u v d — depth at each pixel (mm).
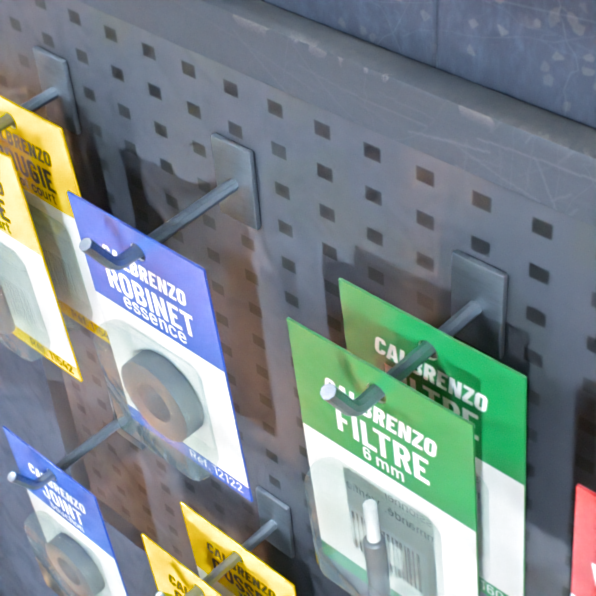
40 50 623
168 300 540
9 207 607
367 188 501
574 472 499
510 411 458
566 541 526
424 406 443
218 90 539
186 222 545
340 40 483
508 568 521
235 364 649
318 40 484
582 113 428
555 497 516
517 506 490
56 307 636
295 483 668
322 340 467
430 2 452
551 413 491
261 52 505
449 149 457
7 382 948
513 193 445
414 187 480
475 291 481
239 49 515
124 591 778
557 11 414
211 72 536
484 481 497
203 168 577
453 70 460
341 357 464
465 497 457
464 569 488
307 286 566
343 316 503
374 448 485
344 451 503
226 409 560
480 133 442
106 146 630
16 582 1199
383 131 477
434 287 502
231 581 719
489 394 462
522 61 435
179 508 793
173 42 545
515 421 459
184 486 771
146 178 618
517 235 454
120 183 639
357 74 472
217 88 538
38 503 805
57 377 828
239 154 546
